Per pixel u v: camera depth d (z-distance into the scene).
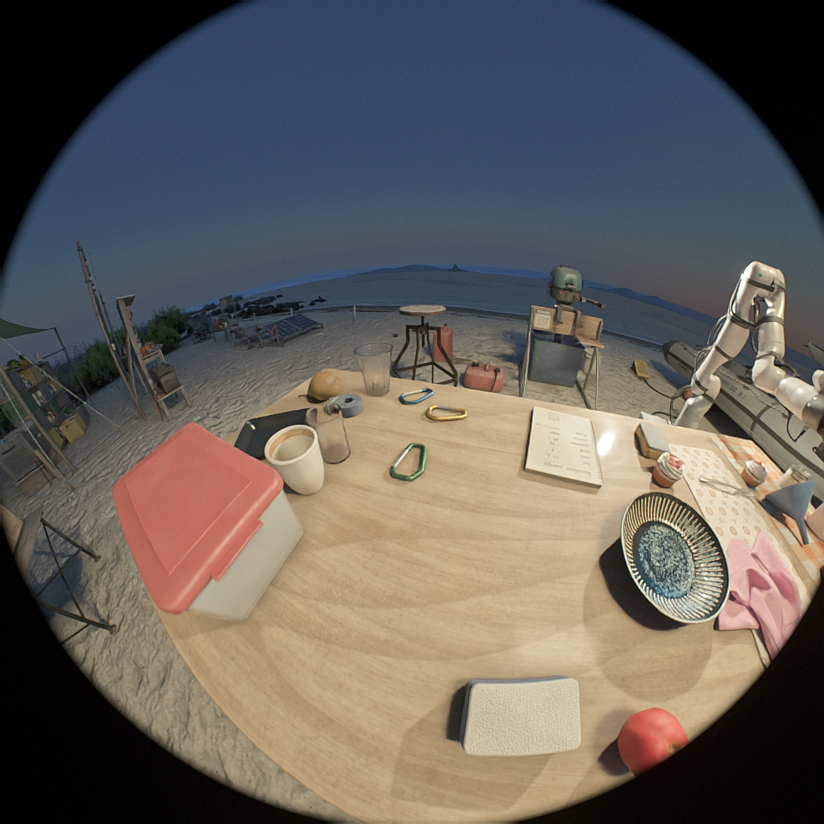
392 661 0.133
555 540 0.246
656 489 0.272
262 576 0.197
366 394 0.602
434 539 0.269
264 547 0.234
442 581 0.217
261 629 0.138
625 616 0.128
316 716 0.071
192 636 0.097
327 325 4.869
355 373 0.719
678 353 1.909
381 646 0.147
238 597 0.162
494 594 0.197
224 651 0.100
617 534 0.228
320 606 0.180
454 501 0.323
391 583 0.215
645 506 0.233
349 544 0.259
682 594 0.112
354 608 0.184
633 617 0.123
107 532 0.505
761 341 0.190
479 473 0.368
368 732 0.065
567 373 2.091
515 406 0.538
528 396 2.023
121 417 1.682
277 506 0.299
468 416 0.510
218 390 2.298
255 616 0.149
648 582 0.147
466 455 0.406
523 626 0.156
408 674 0.121
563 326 1.828
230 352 3.802
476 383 2.087
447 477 0.364
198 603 0.135
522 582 0.204
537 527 0.269
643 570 0.163
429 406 0.533
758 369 0.197
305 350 3.367
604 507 0.273
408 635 0.160
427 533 0.278
